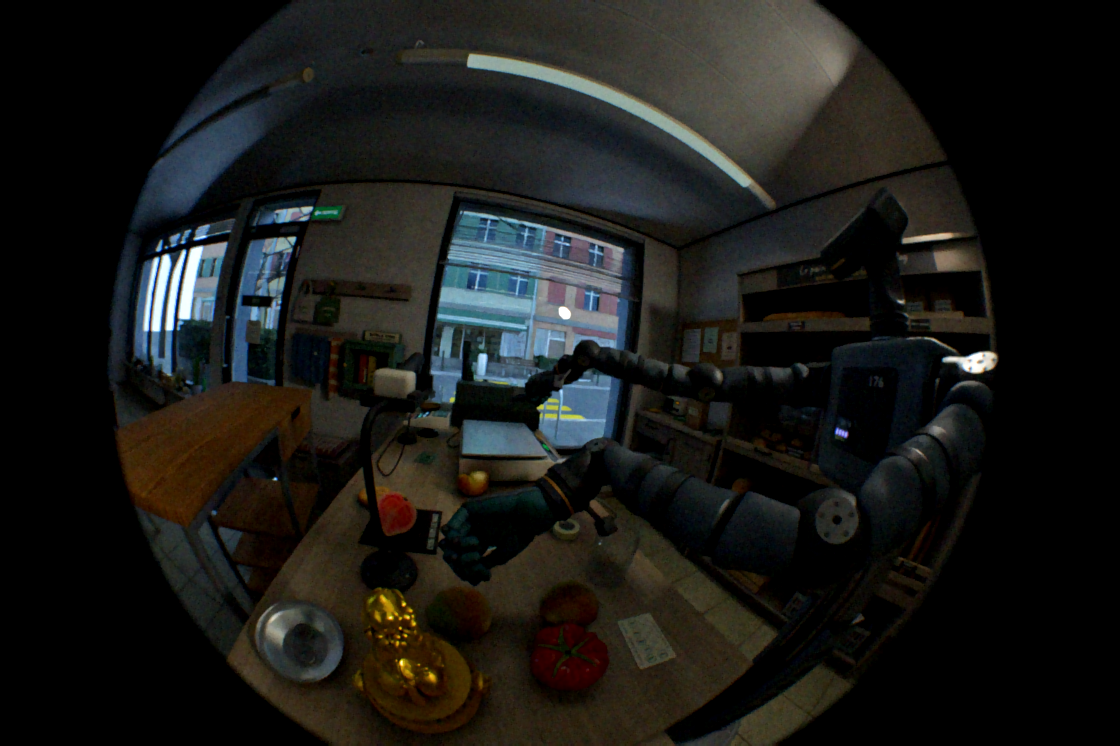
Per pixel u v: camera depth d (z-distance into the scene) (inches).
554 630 6.90
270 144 21.13
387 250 58.56
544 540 16.43
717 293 69.54
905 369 3.71
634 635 7.64
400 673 2.32
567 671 4.77
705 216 60.95
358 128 31.16
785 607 18.75
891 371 4.62
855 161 14.55
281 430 19.91
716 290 69.94
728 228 63.16
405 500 14.51
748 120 23.33
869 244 5.22
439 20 11.25
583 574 12.93
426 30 12.56
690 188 50.68
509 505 9.09
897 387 4.15
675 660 5.47
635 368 18.45
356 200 53.27
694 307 79.71
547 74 21.64
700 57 15.01
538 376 23.46
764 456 37.36
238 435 11.40
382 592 3.66
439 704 2.23
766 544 3.88
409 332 62.41
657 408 87.82
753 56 10.11
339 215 50.69
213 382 35.79
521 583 11.68
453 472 25.15
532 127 39.51
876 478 2.44
